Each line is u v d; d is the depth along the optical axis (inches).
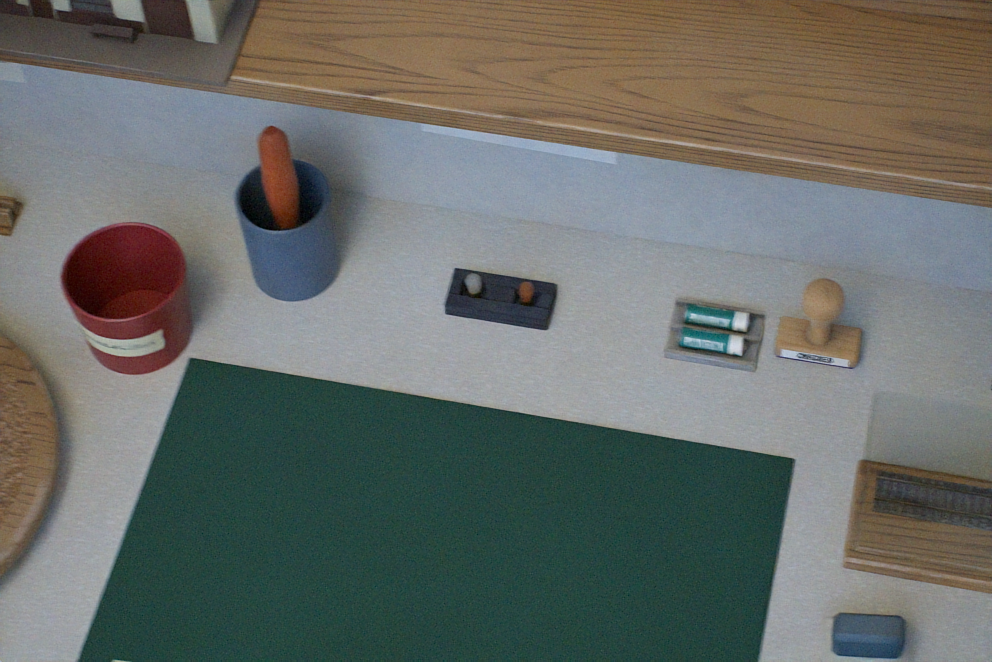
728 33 59.29
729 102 57.90
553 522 63.56
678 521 63.44
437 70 58.88
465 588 62.43
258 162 70.65
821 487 64.07
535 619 61.80
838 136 57.12
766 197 66.61
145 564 63.23
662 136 57.32
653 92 58.19
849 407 65.61
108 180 71.55
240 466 65.01
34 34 59.85
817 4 59.78
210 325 68.11
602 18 59.75
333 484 64.54
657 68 58.66
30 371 65.66
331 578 62.76
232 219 70.46
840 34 59.13
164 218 70.57
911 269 67.79
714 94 58.08
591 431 65.29
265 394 66.43
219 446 65.43
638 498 63.93
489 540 63.30
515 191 68.98
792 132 57.25
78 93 69.87
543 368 66.78
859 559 62.05
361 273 69.06
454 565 62.87
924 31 59.09
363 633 61.73
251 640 61.72
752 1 59.93
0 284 69.28
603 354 67.00
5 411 64.85
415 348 67.36
